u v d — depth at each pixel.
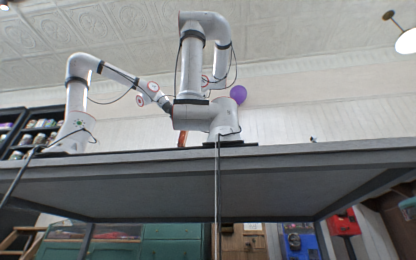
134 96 3.476
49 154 0.743
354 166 0.561
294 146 0.597
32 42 2.990
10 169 0.734
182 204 1.190
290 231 1.744
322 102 2.772
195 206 1.231
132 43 2.976
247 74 3.292
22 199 1.132
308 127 2.604
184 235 1.719
